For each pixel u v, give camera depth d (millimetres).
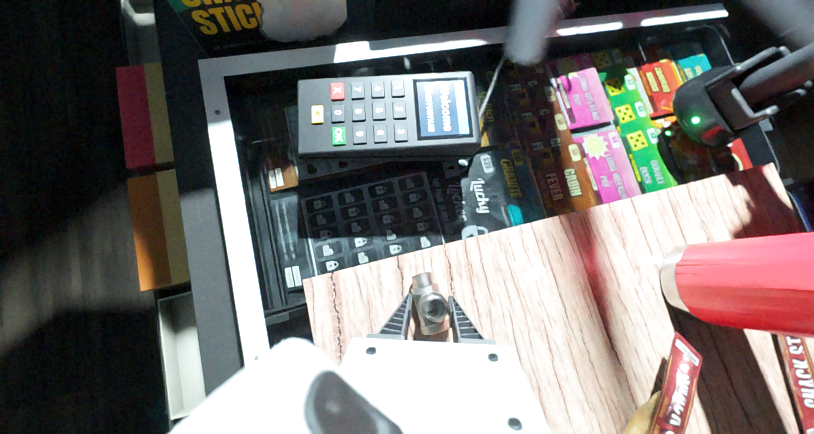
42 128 1193
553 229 344
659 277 353
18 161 1159
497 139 395
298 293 342
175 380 437
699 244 335
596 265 344
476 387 149
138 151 434
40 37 1256
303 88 306
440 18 414
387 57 373
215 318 321
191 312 466
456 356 173
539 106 415
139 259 409
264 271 331
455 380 153
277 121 370
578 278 337
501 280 324
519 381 154
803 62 314
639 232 360
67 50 1263
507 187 385
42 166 1168
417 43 362
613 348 328
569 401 310
